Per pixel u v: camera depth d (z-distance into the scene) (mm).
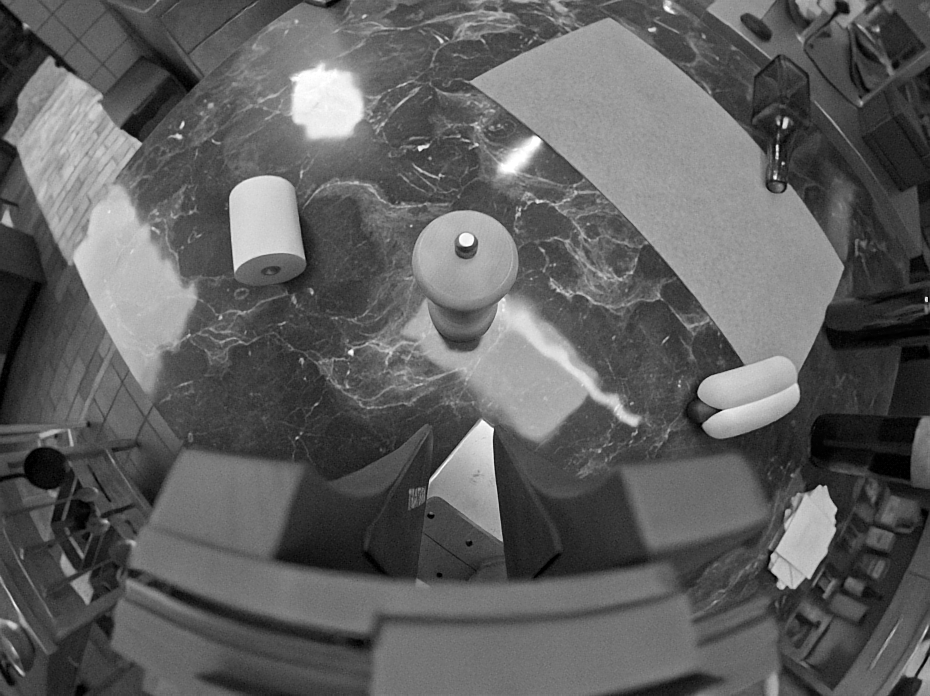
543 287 300
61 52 406
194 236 300
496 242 162
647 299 302
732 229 312
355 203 306
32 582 321
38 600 305
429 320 295
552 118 320
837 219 328
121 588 573
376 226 304
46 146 1323
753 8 407
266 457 277
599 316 299
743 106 342
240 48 336
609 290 302
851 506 279
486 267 159
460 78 327
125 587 588
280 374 286
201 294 293
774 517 278
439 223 165
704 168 321
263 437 279
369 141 315
